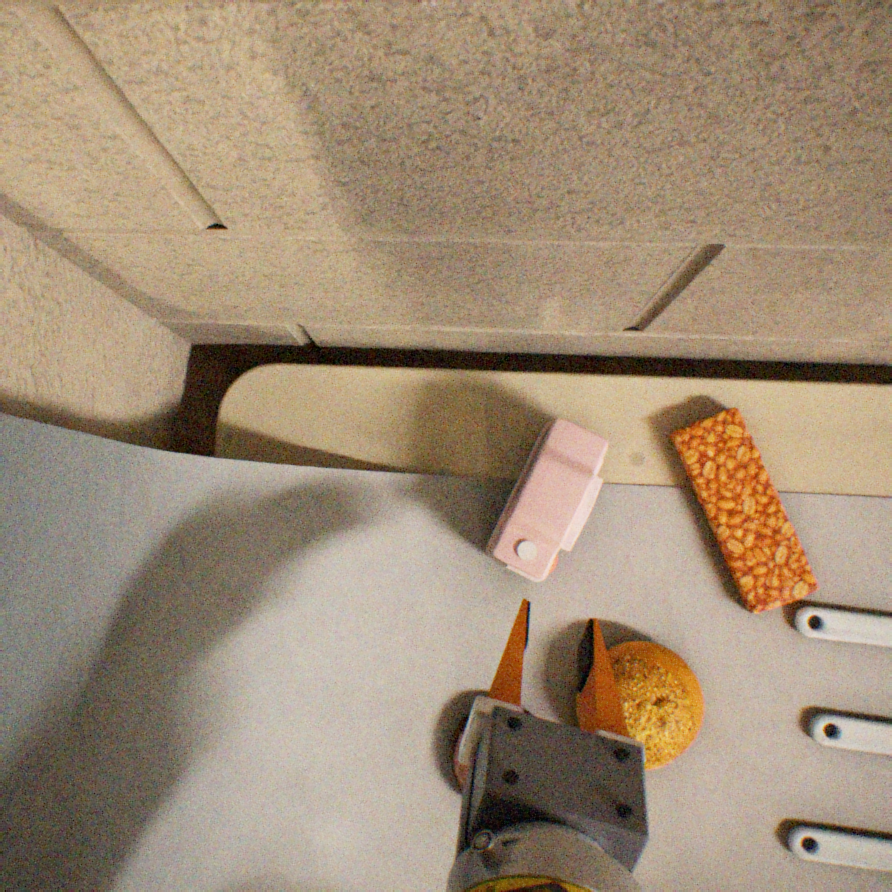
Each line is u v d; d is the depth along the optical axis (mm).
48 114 319
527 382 679
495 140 319
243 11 246
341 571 660
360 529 666
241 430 701
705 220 388
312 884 636
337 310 596
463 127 310
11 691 396
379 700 658
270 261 489
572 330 625
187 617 587
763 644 639
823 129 297
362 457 688
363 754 652
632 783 429
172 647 575
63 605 444
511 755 432
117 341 590
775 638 638
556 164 337
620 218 391
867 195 350
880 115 285
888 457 643
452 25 247
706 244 433
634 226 400
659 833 634
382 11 242
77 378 530
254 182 373
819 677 632
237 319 641
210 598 605
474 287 519
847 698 629
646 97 282
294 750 637
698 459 643
